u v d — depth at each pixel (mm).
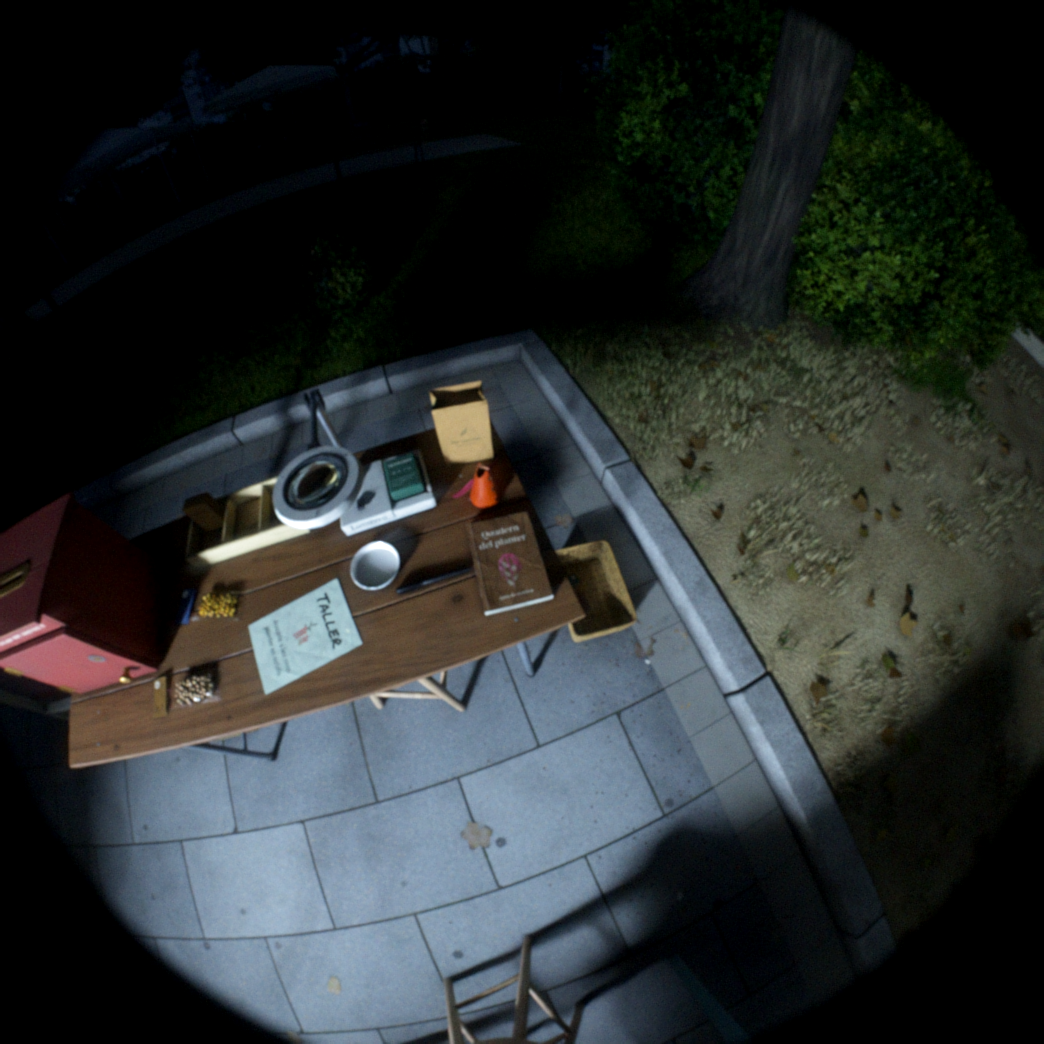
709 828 1020
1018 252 1247
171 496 1781
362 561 718
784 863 918
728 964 743
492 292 2623
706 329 2202
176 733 519
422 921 869
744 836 990
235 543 695
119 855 804
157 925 685
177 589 677
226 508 743
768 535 1449
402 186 4691
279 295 2071
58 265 6649
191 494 1786
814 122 1163
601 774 1143
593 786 1122
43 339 1361
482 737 1214
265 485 784
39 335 1352
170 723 527
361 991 705
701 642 1333
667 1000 694
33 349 1384
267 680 589
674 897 902
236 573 703
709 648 1289
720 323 2227
